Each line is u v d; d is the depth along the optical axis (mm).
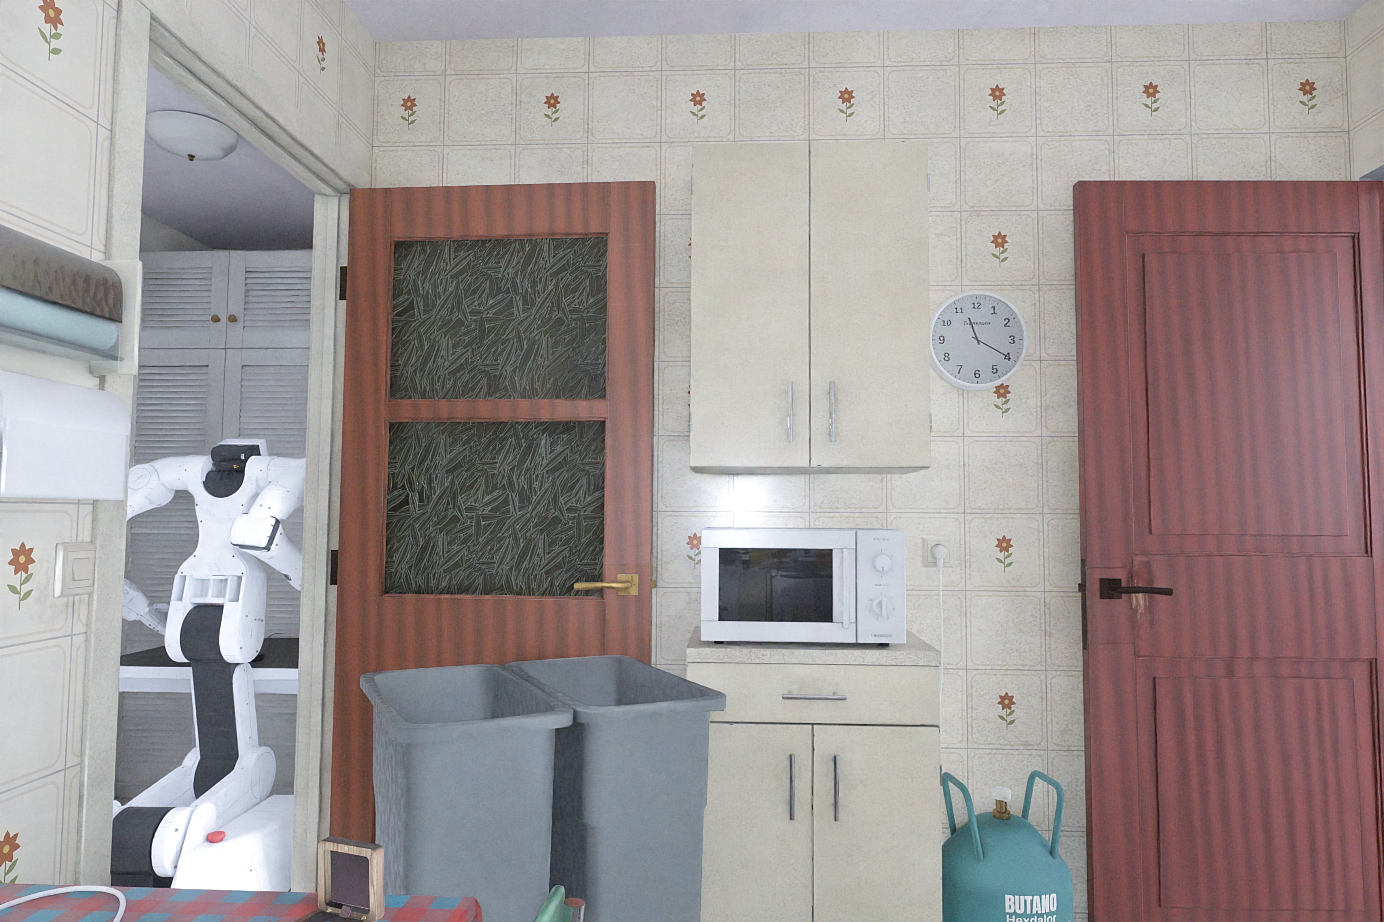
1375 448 2092
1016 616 2219
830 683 1870
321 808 2179
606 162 2348
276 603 3562
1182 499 2097
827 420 1966
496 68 2380
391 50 2399
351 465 2185
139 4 1440
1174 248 2141
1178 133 2274
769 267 1994
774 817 1859
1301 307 2121
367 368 2197
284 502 2253
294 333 3626
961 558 2235
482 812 1312
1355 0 2182
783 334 1983
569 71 2369
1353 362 2116
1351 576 2075
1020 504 2235
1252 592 2076
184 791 2360
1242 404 2109
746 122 2335
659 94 2352
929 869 1836
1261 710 2064
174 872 2050
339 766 2140
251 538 2167
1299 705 2063
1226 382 2113
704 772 1494
